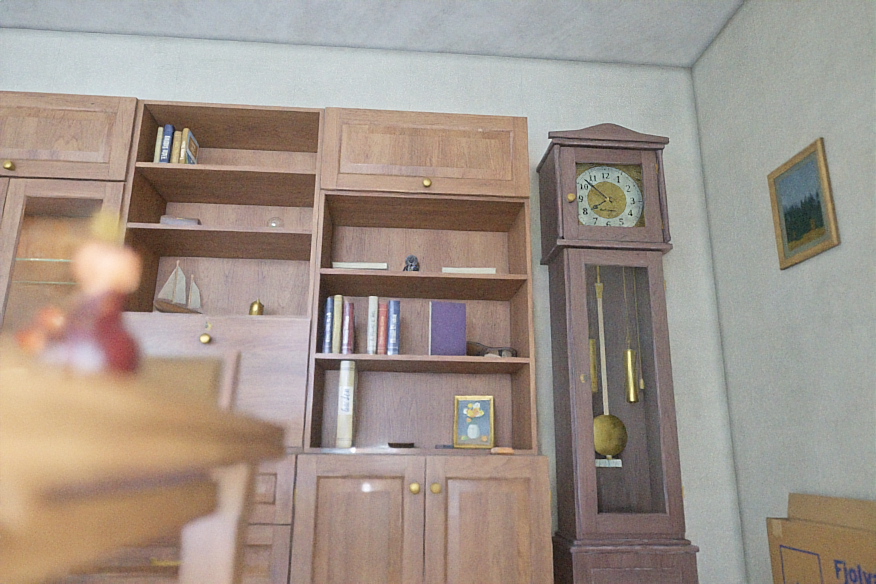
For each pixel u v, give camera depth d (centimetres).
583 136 253.5
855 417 190.2
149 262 244.4
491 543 189.9
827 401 202.6
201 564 81.7
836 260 200.4
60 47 278.7
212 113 241.2
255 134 257.1
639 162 256.2
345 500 189.6
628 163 256.1
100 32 281.5
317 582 183.7
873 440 182.9
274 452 86.0
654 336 237.9
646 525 219.8
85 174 223.5
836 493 197.3
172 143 241.0
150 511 58.8
